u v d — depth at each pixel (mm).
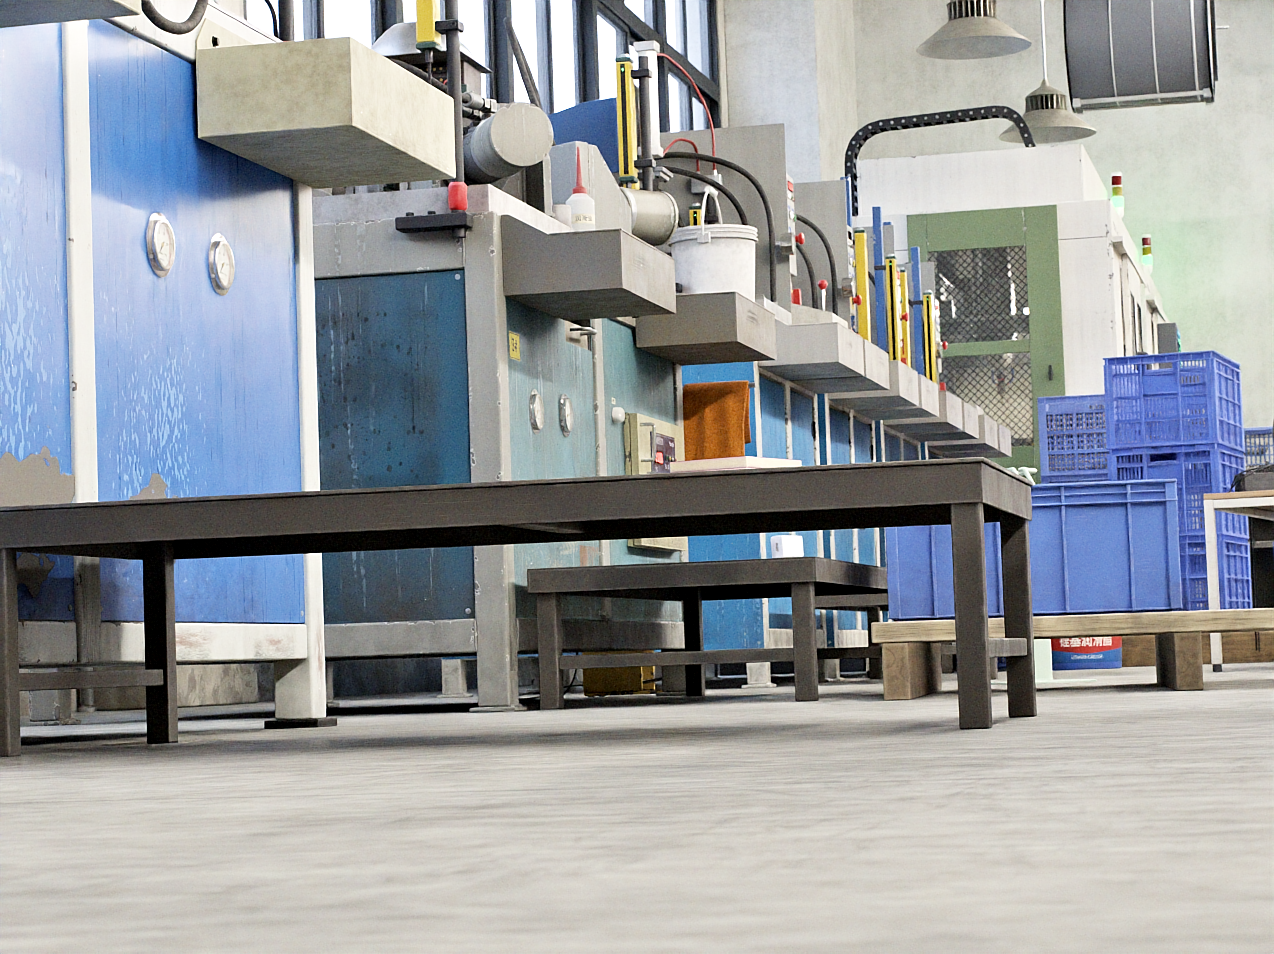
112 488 3588
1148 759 1971
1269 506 8063
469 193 5201
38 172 3425
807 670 5040
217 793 1950
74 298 3488
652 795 1698
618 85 6697
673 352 6322
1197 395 10302
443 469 5179
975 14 13056
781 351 7754
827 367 7841
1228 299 17063
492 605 5136
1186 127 17176
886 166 13299
